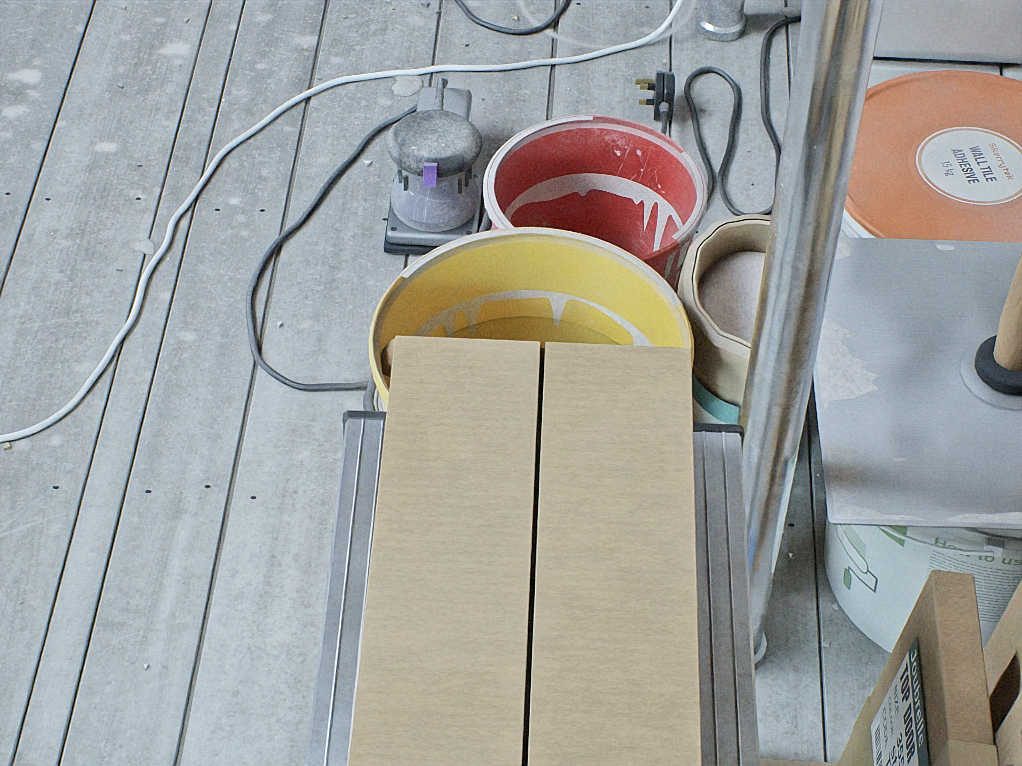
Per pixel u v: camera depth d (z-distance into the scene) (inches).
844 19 49.70
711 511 51.49
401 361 50.19
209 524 74.91
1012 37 78.81
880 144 76.35
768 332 58.40
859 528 68.47
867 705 59.96
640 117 90.99
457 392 49.51
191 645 71.24
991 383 66.04
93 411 78.57
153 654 70.95
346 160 88.30
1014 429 65.45
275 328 81.77
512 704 43.43
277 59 93.38
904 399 66.26
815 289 56.82
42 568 73.40
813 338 58.54
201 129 89.96
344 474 52.13
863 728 60.06
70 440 77.55
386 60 93.48
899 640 57.56
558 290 73.11
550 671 44.02
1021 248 71.19
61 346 80.88
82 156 88.61
